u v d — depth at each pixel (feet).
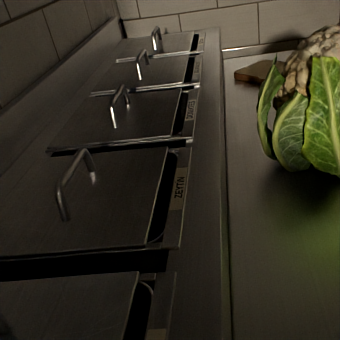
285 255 1.240
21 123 1.575
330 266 1.179
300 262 1.207
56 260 1.012
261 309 1.080
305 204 1.447
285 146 1.448
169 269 0.905
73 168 1.135
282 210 1.434
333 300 1.077
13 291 0.880
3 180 1.381
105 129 1.591
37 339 0.763
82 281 0.876
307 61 1.403
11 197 1.227
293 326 1.024
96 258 1.005
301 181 1.576
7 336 0.780
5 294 0.876
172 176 1.428
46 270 1.035
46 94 1.803
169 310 0.792
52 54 2.012
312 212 1.403
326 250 1.237
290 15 3.300
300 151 1.429
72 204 1.148
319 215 1.384
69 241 1.002
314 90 1.328
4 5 1.641
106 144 1.500
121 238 0.984
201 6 3.286
